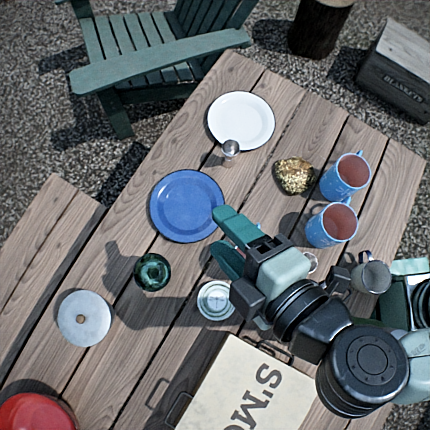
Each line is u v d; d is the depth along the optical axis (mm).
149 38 1465
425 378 217
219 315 737
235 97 893
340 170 847
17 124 1661
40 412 653
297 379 629
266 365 634
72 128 1671
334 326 259
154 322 737
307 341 264
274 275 282
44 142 1640
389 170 880
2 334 973
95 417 666
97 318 635
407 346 239
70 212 1104
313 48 1810
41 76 1754
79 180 1595
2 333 974
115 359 707
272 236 808
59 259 1058
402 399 238
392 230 832
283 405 613
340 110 922
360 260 784
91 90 1099
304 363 730
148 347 720
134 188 819
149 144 1670
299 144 882
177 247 787
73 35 1849
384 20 2060
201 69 1488
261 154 867
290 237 812
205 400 609
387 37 1598
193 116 885
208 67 1436
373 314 922
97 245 775
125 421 669
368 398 209
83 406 671
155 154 848
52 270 1046
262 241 324
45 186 1123
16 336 976
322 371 256
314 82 1844
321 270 793
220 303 748
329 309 271
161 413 680
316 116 910
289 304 283
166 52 1160
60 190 1123
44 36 1841
